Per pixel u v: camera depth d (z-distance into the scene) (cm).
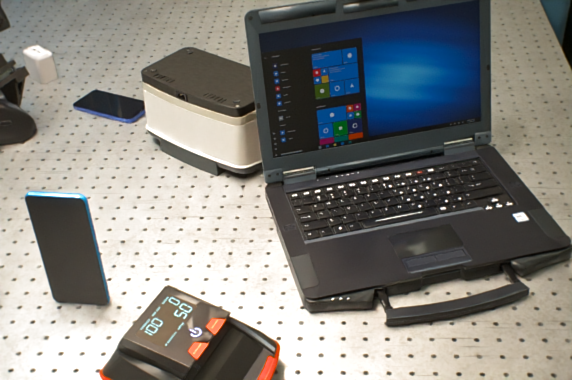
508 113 132.4
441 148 118.9
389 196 112.0
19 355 94.8
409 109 115.9
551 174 118.0
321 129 114.1
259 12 106.2
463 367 89.6
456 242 103.2
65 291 100.2
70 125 137.2
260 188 119.3
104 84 148.6
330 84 112.0
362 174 116.5
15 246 111.4
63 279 99.1
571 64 248.0
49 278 99.4
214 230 111.8
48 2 181.8
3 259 109.3
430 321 95.5
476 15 113.0
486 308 96.0
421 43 112.7
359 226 107.0
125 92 145.6
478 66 115.8
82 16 174.4
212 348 87.0
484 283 100.2
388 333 94.3
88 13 175.6
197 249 108.7
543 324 94.1
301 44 109.1
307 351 92.7
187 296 89.5
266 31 107.3
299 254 103.0
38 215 94.0
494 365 89.6
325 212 109.9
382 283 97.8
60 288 100.1
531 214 106.9
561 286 99.1
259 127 111.9
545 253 101.2
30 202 93.1
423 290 99.8
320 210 110.5
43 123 138.3
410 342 93.0
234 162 119.4
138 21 170.7
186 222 113.6
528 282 99.9
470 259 100.4
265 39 107.9
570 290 98.4
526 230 104.3
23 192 121.9
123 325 97.8
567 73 142.1
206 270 105.1
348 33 110.0
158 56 156.7
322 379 89.3
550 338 92.3
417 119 116.7
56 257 97.3
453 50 114.1
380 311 97.3
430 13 111.4
